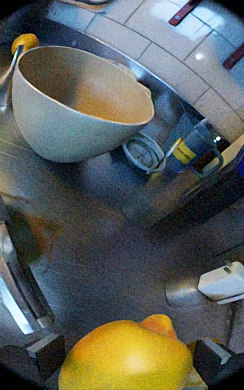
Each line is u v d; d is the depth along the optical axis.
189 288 0.269
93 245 0.228
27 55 0.167
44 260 0.186
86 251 0.219
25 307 0.117
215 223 0.404
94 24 0.404
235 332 0.248
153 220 0.303
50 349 0.067
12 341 0.116
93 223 0.244
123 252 0.245
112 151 0.335
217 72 0.400
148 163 0.359
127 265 0.238
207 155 0.556
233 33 0.299
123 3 0.334
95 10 0.367
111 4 0.343
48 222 0.211
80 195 0.255
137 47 0.429
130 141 0.363
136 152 0.356
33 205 0.211
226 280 0.234
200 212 0.336
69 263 0.200
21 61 0.160
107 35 0.424
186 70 0.431
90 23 0.404
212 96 0.451
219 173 0.296
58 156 0.207
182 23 0.337
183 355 0.070
